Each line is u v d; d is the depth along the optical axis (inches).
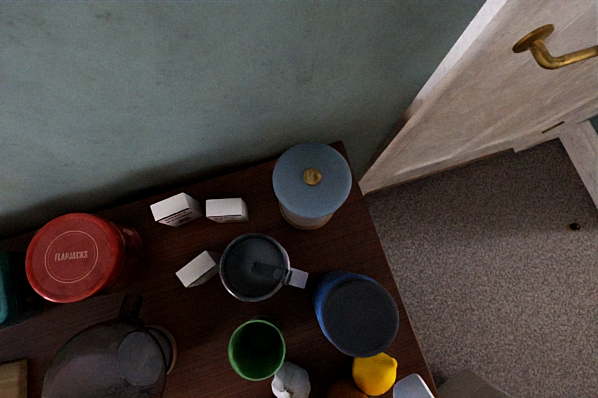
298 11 9.90
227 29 9.72
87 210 21.09
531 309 51.52
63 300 15.38
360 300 12.12
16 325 17.88
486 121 33.71
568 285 52.41
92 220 16.25
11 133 11.27
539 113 38.14
